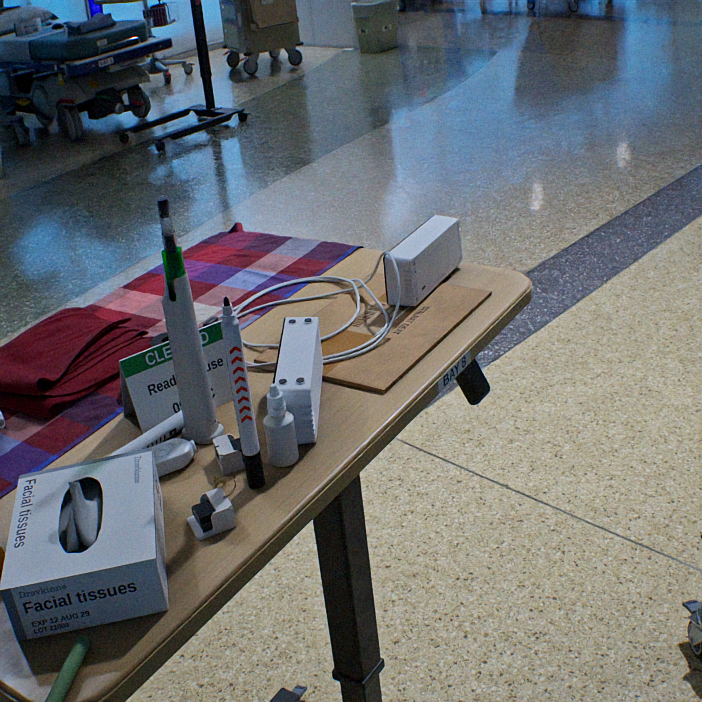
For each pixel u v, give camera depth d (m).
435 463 2.466
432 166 4.754
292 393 0.838
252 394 0.957
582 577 2.010
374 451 0.862
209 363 0.940
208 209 4.584
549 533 2.157
